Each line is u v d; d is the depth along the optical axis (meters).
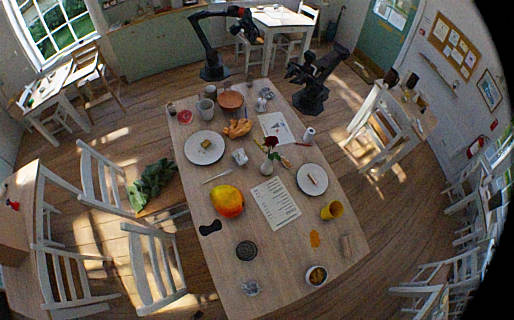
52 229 1.365
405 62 1.696
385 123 1.321
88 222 1.440
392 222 1.244
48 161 1.835
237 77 2.345
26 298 0.402
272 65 2.346
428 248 0.945
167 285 1.175
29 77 1.699
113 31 1.708
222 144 0.916
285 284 0.583
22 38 1.201
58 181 1.163
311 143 0.910
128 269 1.232
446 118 1.185
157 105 2.164
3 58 1.124
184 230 0.999
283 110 1.032
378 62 2.267
